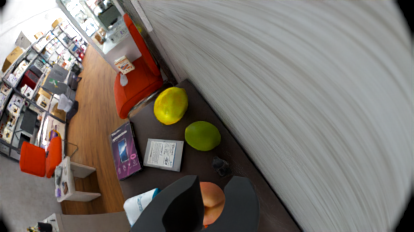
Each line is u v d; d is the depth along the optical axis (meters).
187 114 0.339
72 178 0.955
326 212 0.064
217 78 0.158
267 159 0.161
